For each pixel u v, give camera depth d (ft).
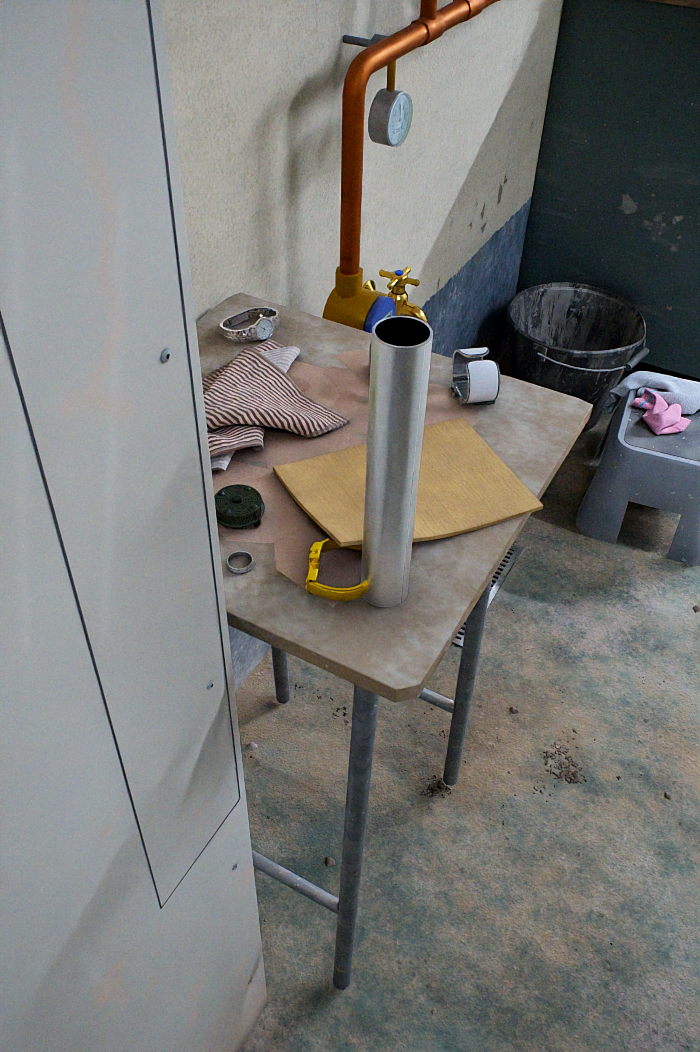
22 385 1.357
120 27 1.280
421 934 4.306
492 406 3.157
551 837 4.678
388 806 4.786
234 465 2.892
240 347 3.397
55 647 1.667
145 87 1.365
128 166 1.392
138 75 1.343
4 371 1.315
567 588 5.952
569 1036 3.997
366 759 2.914
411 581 2.544
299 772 4.922
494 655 5.534
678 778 4.943
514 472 2.900
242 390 3.049
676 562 6.147
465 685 4.185
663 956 4.255
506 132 6.021
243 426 2.945
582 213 6.899
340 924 3.685
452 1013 4.055
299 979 4.147
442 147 5.172
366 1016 4.039
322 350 3.393
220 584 2.175
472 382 3.047
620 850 4.634
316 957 4.219
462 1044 3.965
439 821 4.730
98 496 1.621
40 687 1.670
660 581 6.015
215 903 2.960
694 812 4.797
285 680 5.054
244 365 3.188
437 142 5.086
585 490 6.669
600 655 5.551
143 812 2.242
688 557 6.110
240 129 3.430
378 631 2.410
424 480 2.841
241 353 3.251
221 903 3.014
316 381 3.238
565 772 4.956
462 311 6.523
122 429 1.614
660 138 6.310
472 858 4.586
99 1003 2.415
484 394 3.081
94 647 1.783
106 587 1.746
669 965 4.226
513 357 6.961
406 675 2.307
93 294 1.424
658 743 5.102
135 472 1.697
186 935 2.824
